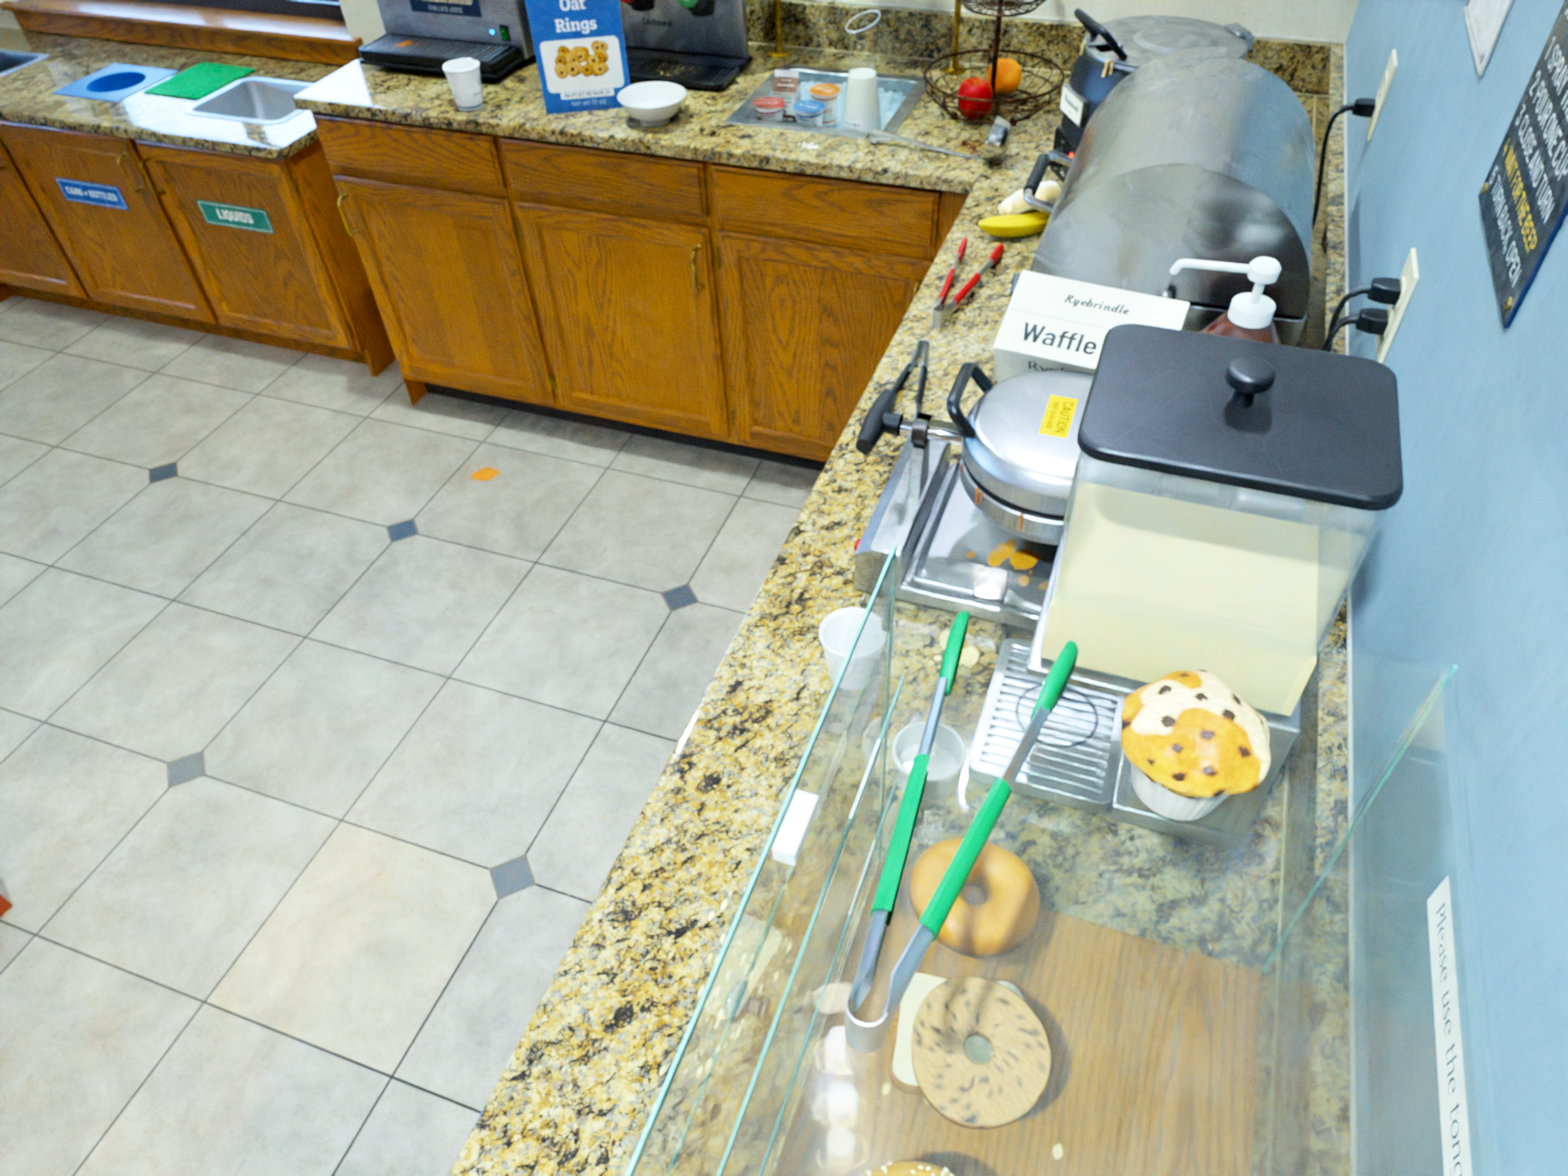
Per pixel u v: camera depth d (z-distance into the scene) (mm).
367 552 2739
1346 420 782
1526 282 805
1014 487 1120
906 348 1680
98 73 3178
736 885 1027
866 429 1225
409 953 1960
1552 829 577
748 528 2760
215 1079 1810
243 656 2496
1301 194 1437
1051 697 602
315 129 2846
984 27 2476
